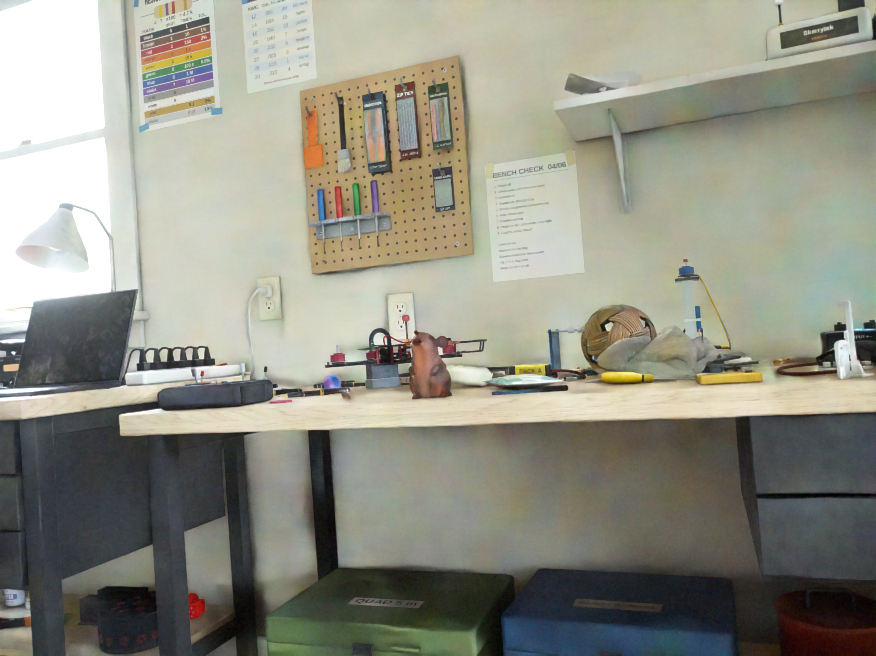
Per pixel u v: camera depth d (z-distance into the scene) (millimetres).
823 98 1433
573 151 1622
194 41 1996
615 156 1589
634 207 1574
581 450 1614
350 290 1822
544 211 1645
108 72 2084
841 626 1128
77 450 1452
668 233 1549
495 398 1004
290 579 1883
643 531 1566
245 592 1853
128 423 1236
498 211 1684
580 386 1102
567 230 1626
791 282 1464
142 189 2061
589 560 1608
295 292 1880
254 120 1926
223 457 1960
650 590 1385
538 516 1649
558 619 1275
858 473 872
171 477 1270
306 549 1866
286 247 1890
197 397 1225
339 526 1832
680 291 1540
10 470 1323
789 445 899
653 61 1561
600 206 1601
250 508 1928
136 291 1593
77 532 1436
